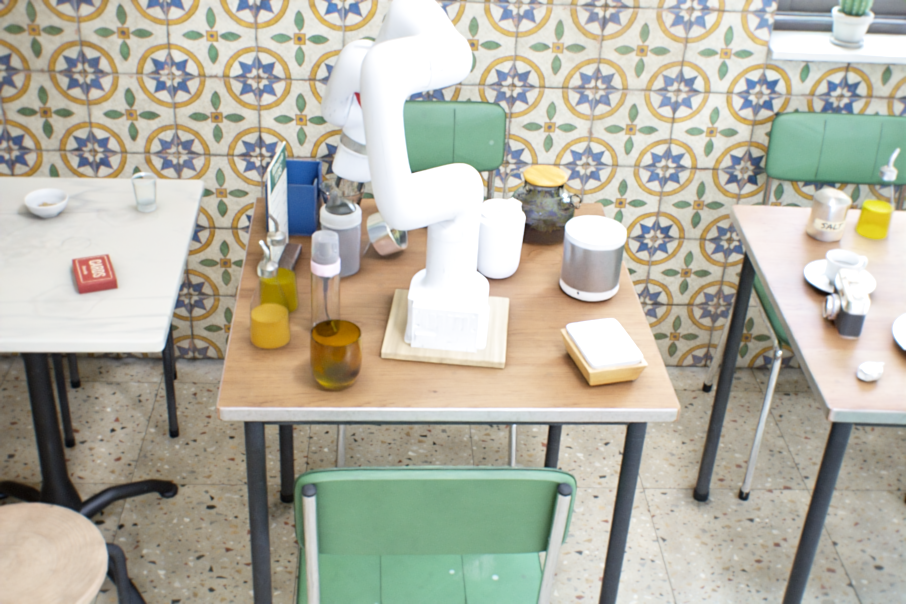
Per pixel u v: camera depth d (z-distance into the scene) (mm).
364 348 1835
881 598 2447
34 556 1811
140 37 2615
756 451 2632
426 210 1689
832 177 2681
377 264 2069
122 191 2278
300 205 2114
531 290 2018
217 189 2822
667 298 3047
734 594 2435
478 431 2872
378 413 1705
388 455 2773
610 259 1948
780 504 2692
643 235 2944
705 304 3062
